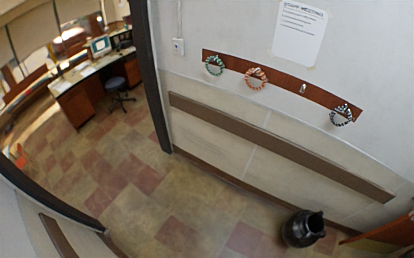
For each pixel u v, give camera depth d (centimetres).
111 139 204.2
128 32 265.3
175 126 158.6
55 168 159.9
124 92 282.7
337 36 46.3
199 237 130.9
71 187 147.3
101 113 240.4
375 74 43.8
